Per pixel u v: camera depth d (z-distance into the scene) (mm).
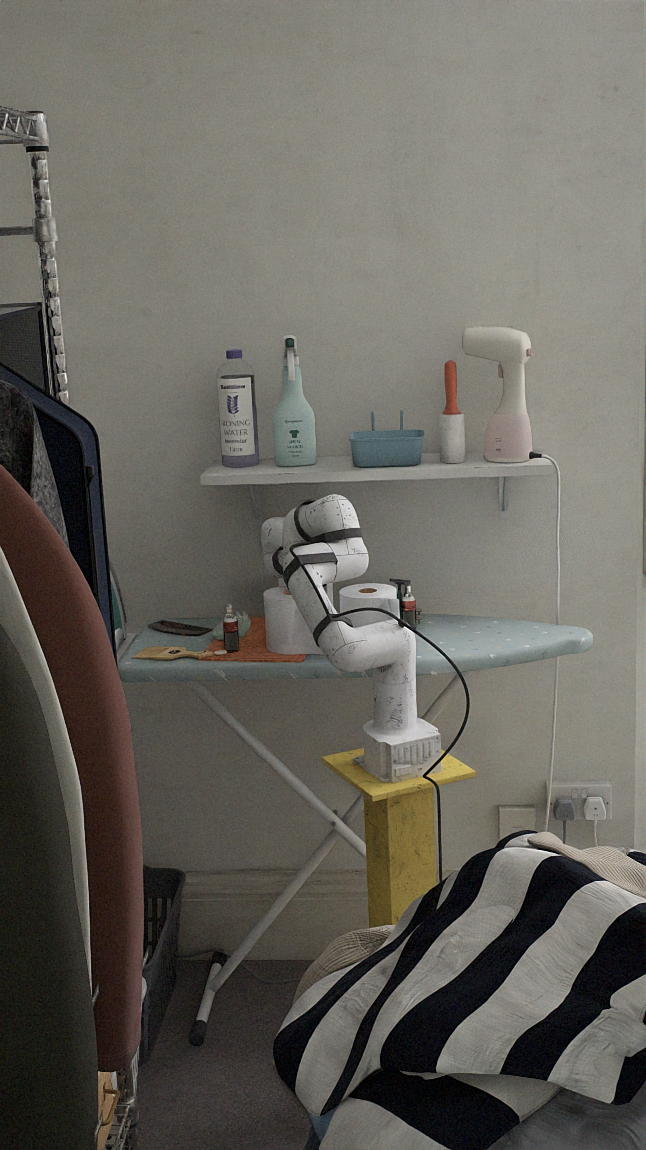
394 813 2568
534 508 2995
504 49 2763
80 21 2802
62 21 2805
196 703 3161
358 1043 1241
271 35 2785
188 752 3193
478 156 2818
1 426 1464
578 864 1258
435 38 2766
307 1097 1256
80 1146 1147
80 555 1600
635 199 2819
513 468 2785
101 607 1657
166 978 3059
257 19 2779
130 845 1383
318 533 2654
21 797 1077
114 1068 1431
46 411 1563
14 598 1260
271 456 3004
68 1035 1112
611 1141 1071
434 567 3043
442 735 3142
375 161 2834
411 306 2903
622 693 3088
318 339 2933
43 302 1852
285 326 2931
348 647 2461
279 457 2882
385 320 2914
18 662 1099
